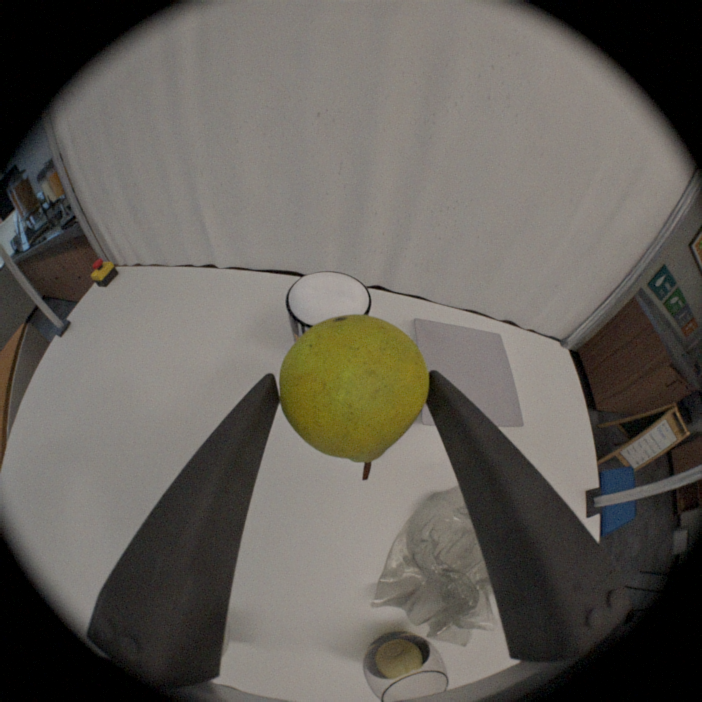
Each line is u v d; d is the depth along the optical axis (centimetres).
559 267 31.3
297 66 13.5
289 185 31.1
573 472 26.9
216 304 40.6
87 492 16.3
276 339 37.3
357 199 31.6
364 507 24.7
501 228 29.6
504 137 17.3
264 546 20.4
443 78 13.0
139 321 36.5
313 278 21.4
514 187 23.1
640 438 64.0
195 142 22.1
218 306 40.3
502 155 19.6
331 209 33.9
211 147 23.8
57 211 71.7
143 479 21.3
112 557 12.2
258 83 15.4
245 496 5.6
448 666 9.3
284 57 12.1
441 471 27.9
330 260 43.2
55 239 48.0
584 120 8.8
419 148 23.1
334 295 20.6
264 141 24.2
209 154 24.9
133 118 13.7
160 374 31.0
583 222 22.2
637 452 66.5
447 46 8.6
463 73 11.5
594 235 22.2
